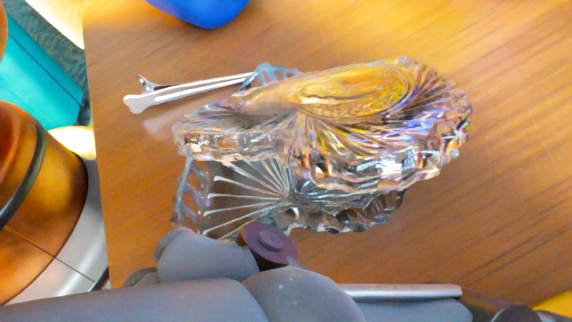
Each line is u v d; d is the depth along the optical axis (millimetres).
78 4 1289
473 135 212
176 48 356
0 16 364
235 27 343
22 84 1477
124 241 253
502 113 214
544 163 192
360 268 193
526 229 178
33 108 1545
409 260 188
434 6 276
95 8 459
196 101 306
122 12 430
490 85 226
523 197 186
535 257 171
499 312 57
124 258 245
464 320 57
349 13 302
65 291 435
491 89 224
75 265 445
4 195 412
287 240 88
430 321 55
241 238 82
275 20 329
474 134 212
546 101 209
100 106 345
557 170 188
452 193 199
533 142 199
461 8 266
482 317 57
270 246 82
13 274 437
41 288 443
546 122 203
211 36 348
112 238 257
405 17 279
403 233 196
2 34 363
